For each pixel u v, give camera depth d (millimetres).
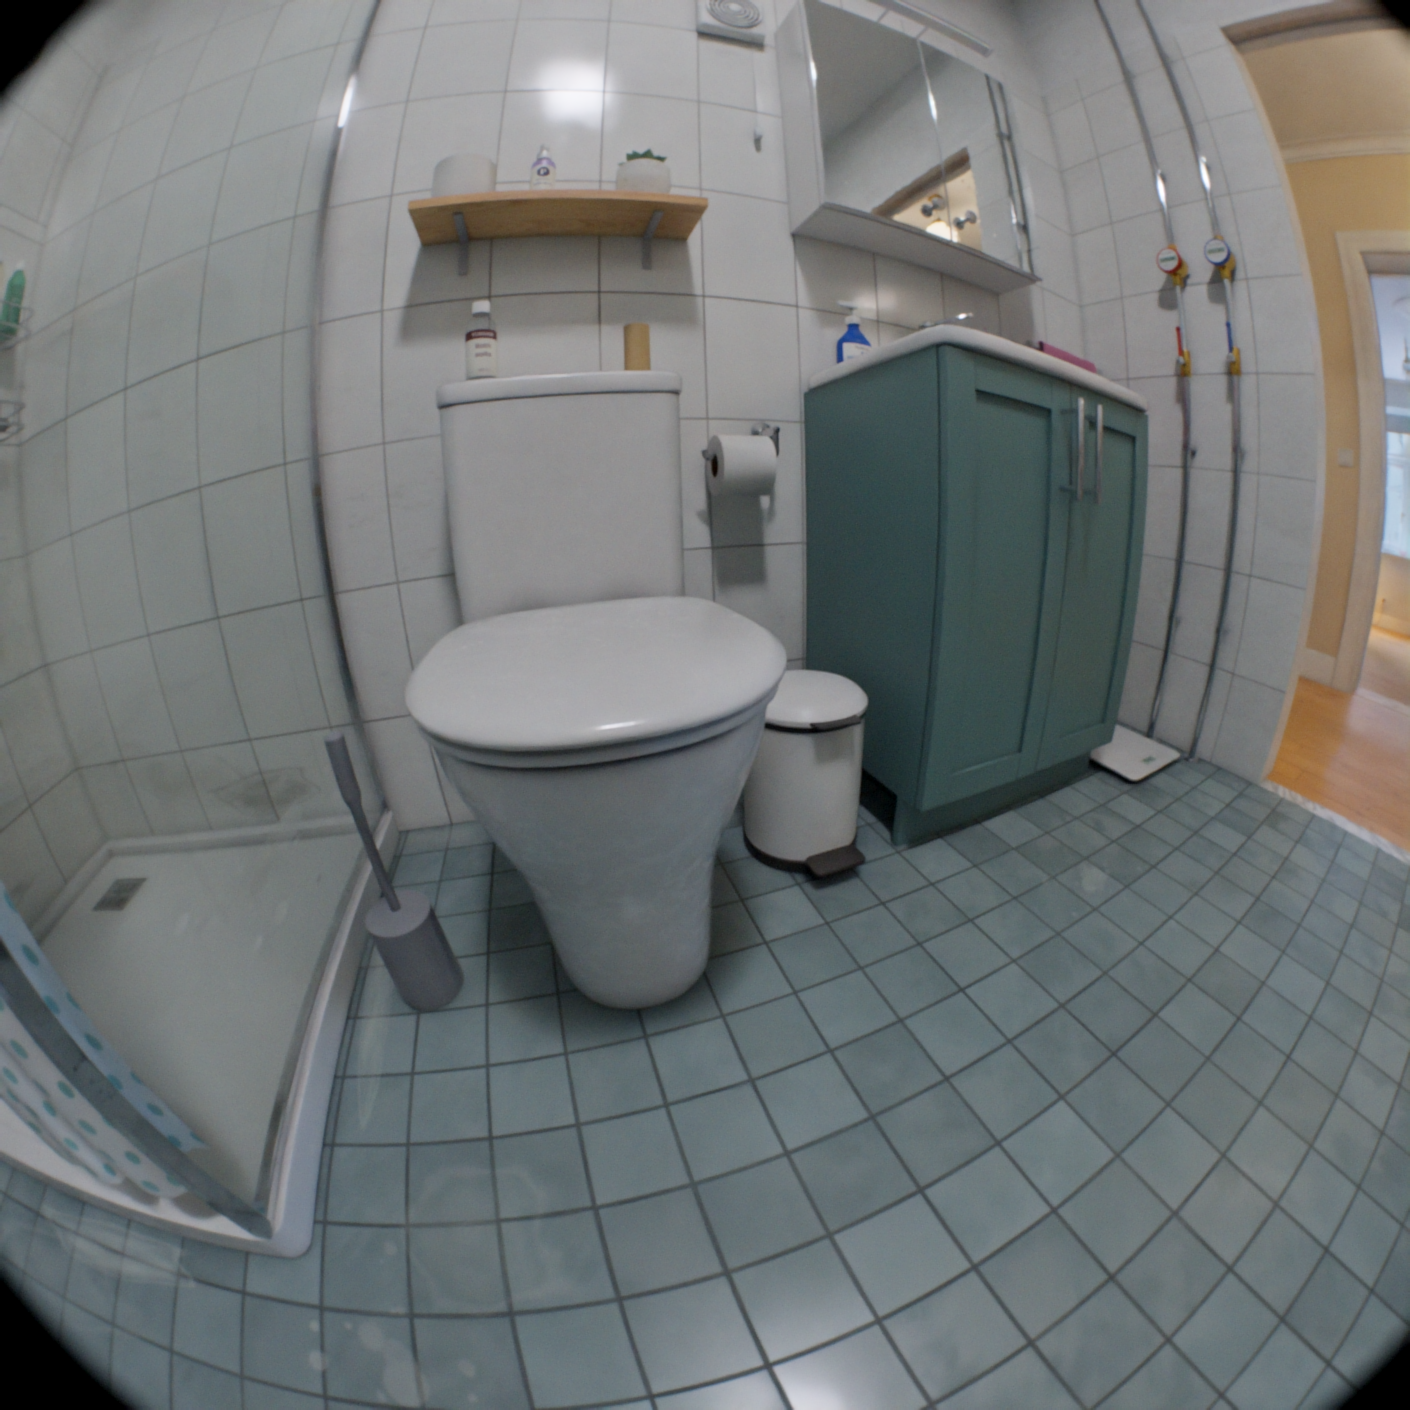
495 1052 513
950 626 729
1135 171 756
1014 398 655
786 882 832
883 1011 576
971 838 906
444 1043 513
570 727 323
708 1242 317
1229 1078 346
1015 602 775
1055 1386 121
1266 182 448
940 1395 147
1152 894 683
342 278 608
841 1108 454
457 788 406
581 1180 373
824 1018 574
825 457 943
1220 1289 131
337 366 664
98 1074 119
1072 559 789
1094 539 809
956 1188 343
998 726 845
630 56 596
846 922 736
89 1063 115
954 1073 475
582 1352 202
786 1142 420
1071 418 705
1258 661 895
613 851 416
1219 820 826
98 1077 117
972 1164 365
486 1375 160
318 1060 407
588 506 745
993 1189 333
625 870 444
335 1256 223
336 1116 378
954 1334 201
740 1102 469
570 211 643
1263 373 706
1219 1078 353
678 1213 346
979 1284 242
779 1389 176
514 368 784
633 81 626
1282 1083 300
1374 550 1166
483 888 810
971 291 1016
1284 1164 210
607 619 587
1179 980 511
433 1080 460
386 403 722
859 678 957
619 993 575
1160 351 953
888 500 789
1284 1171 203
